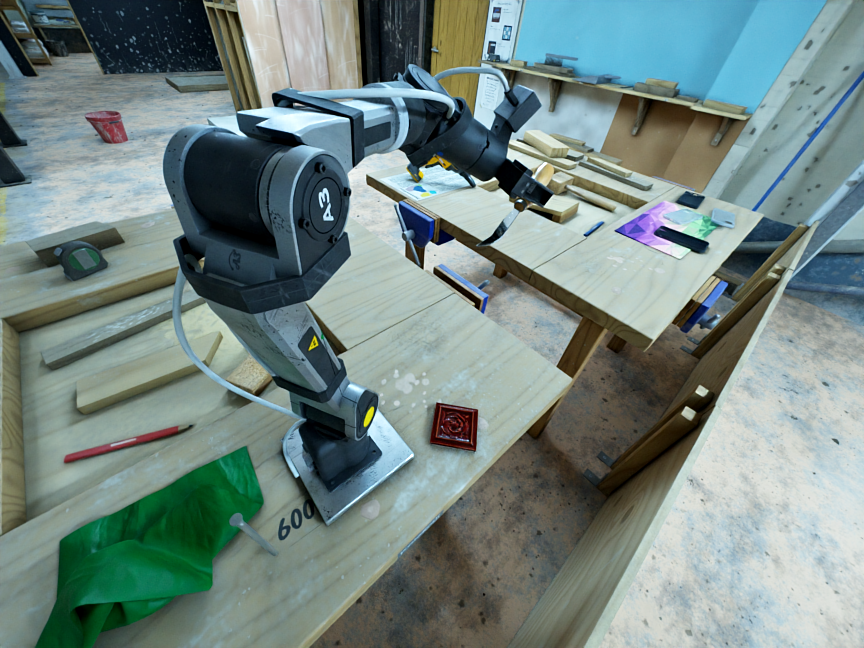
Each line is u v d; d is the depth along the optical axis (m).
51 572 0.390
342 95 0.246
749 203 2.368
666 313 0.821
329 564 0.413
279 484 0.476
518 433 0.562
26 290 0.727
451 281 0.872
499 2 3.020
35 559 0.398
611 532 0.897
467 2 3.372
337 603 0.387
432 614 1.016
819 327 2.163
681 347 1.934
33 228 2.374
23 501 0.473
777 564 1.174
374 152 0.288
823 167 2.051
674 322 0.934
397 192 1.241
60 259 0.731
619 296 0.859
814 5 1.736
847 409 1.693
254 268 0.206
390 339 0.695
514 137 3.489
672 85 2.298
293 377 0.304
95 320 0.737
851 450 1.524
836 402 1.721
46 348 0.674
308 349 0.271
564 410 1.575
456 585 1.071
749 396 1.711
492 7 3.084
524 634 0.906
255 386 0.612
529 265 0.936
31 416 0.570
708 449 1.479
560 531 1.203
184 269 0.201
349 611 1.008
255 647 0.357
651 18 2.332
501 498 1.271
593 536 1.037
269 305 0.205
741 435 1.542
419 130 0.345
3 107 4.341
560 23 2.751
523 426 0.570
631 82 2.566
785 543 1.225
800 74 1.867
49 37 7.299
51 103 4.617
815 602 1.102
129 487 0.461
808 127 2.029
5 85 5.142
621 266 0.965
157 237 0.911
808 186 2.128
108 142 3.658
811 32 1.783
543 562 1.131
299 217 0.184
